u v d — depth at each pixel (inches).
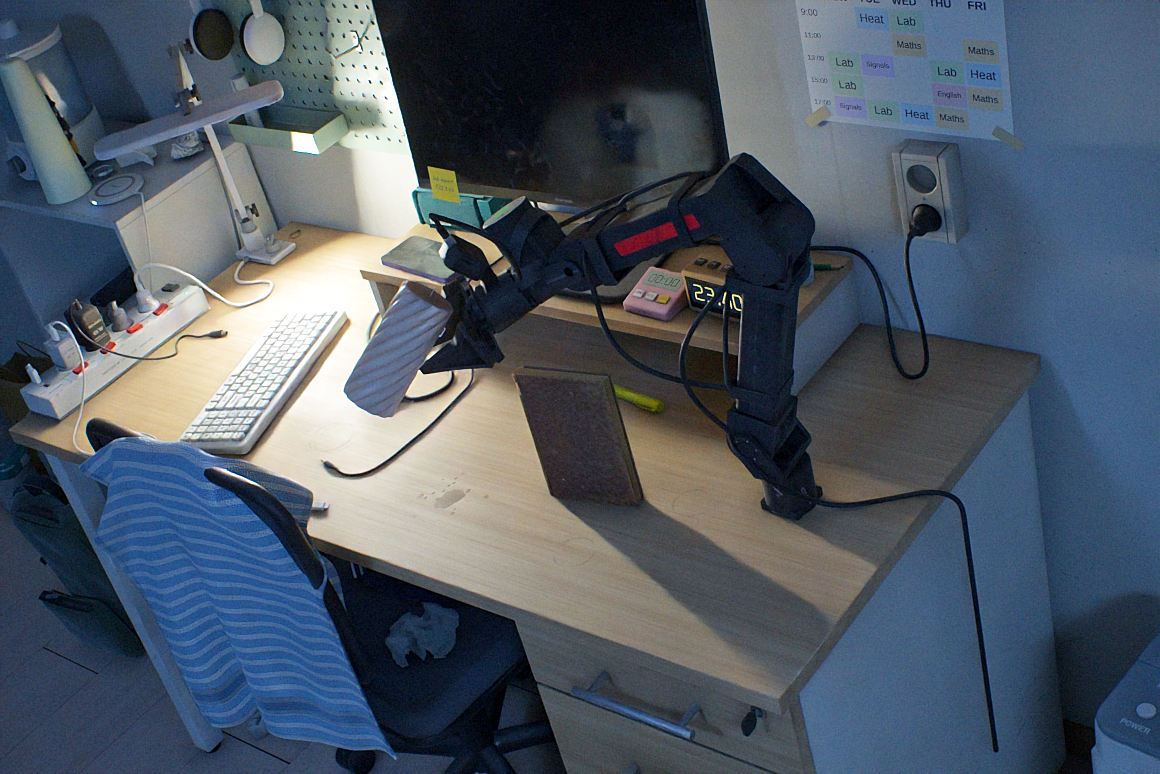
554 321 94.19
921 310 84.17
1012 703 86.93
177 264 109.39
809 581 71.04
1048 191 75.33
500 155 87.95
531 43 82.58
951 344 82.92
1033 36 71.23
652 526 76.74
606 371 88.56
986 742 85.03
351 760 107.91
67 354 99.40
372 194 107.27
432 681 87.61
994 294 80.69
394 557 79.57
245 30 99.41
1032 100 73.09
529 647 77.89
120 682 123.12
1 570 139.35
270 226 115.09
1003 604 83.49
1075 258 76.55
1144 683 73.72
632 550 75.65
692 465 79.85
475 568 77.35
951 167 76.62
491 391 89.70
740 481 77.92
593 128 83.01
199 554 81.94
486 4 83.05
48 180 108.98
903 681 75.69
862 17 75.96
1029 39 71.43
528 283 74.15
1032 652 87.88
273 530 77.67
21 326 152.61
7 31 109.76
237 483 76.34
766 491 74.73
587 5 79.21
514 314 75.00
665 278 84.50
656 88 79.28
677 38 77.01
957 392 79.53
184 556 83.93
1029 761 90.49
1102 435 81.65
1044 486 86.00
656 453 81.37
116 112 120.73
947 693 79.92
